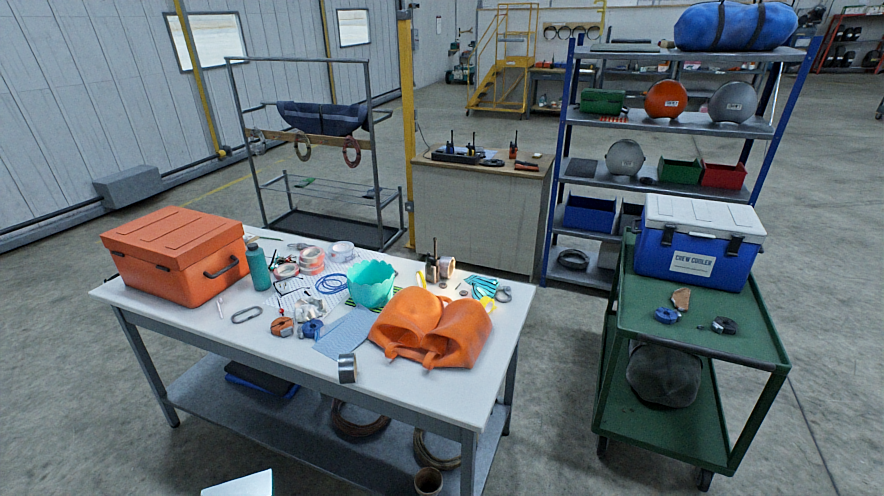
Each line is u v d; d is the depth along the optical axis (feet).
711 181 8.905
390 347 4.675
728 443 6.202
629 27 24.470
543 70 25.259
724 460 6.086
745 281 6.177
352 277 5.803
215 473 6.833
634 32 24.484
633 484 6.504
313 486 6.605
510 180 10.122
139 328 10.030
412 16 34.189
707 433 6.464
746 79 23.436
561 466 6.786
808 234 13.233
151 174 16.099
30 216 13.875
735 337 5.465
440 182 10.909
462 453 4.514
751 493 6.368
